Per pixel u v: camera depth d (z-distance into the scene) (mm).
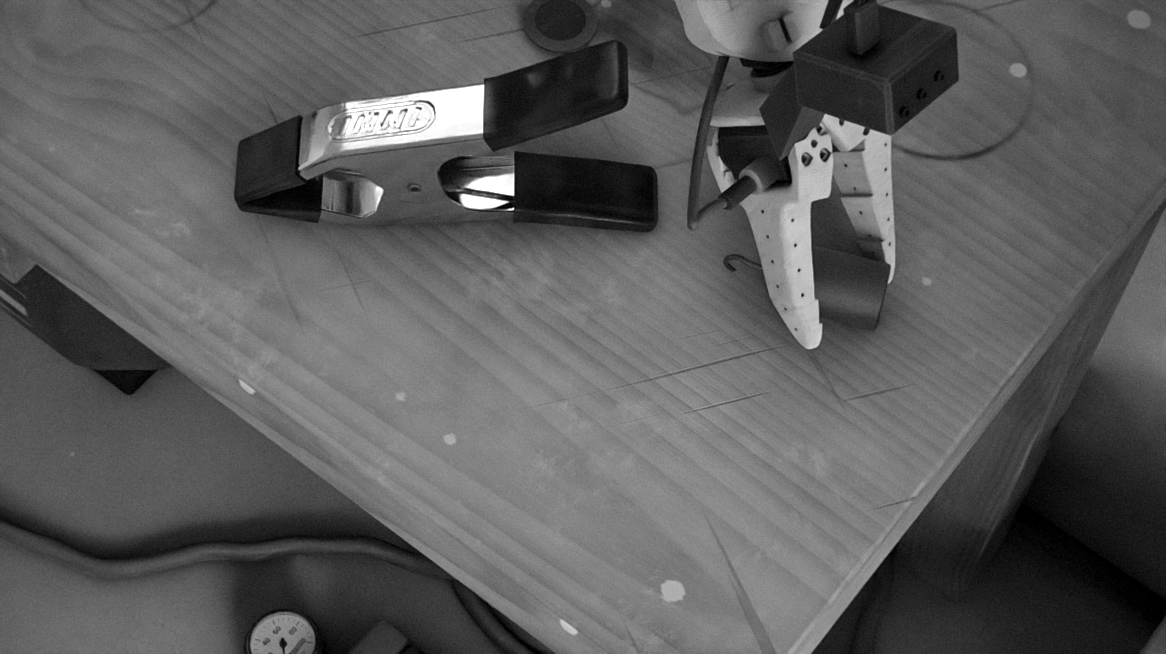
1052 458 1792
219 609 1800
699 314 910
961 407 893
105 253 913
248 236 920
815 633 854
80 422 1877
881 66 778
